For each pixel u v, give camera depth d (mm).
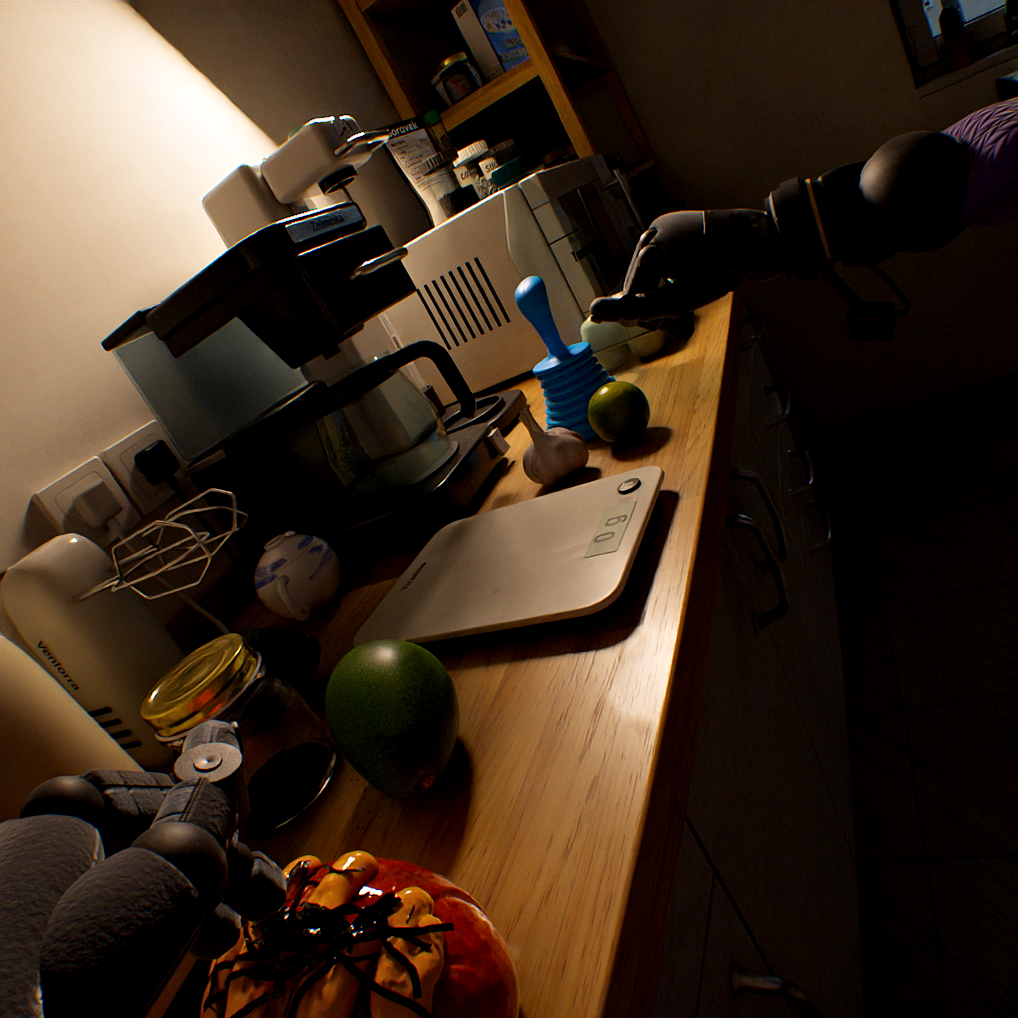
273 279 550
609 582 396
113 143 776
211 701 344
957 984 821
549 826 282
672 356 796
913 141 348
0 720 248
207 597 729
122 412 714
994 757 1069
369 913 196
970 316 1898
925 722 1202
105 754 284
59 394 655
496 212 935
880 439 2140
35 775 251
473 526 579
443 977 189
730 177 1928
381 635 483
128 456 698
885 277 370
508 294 995
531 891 256
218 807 151
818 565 1269
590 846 262
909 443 2032
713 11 1706
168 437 758
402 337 1089
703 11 1714
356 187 1215
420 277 1024
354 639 499
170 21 903
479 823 303
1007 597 1340
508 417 857
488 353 1057
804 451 1266
